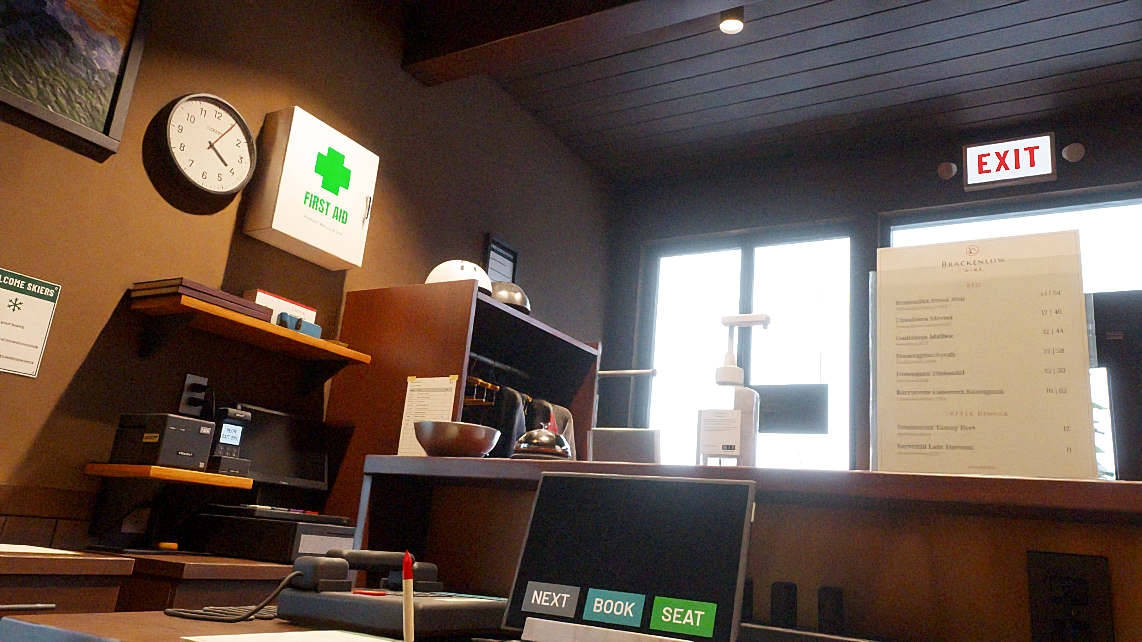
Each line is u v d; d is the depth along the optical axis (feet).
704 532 2.654
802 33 10.965
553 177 14.041
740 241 14.903
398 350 9.178
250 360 8.667
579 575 2.770
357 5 10.316
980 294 3.061
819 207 14.076
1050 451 2.812
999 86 11.760
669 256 15.788
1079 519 2.780
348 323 9.698
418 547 4.165
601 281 15.276
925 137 13.260
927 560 3.057
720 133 13.689
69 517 7.070
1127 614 2.731
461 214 11.831
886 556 3.128
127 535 7.476
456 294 8.974
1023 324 2.962
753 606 3.321
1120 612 2.741
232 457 7.441
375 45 10.543
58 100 7.161
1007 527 2.960
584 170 14.973
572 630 2.645
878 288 3.254
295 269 9.236
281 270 9.072
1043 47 10.852
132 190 7.698
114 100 7.572
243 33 8.848
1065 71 11.308
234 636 2.365
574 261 14.477
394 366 9.142
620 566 2.721
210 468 7.365
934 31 10.708
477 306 9.257
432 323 9.034
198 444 7.127
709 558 2.600
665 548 2.684
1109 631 2.729
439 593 3.254
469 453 3.946
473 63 10.649
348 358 8.919
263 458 8.203
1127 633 2.718
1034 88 11.740
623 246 15.866
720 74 12.039
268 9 9.149
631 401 14.955
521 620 2.777
